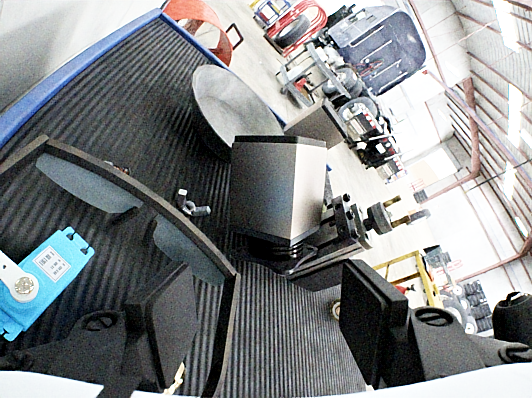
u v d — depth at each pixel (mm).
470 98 15074
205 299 184
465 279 18511
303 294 285
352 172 5267
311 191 207
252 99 327
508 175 15198
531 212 13308
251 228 206
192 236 155
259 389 179
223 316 151
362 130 5612
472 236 19671
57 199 129
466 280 18422
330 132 351
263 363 195
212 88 286
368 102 5709
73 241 103
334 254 233
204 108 270
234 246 235
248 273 233
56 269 86
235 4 4740
